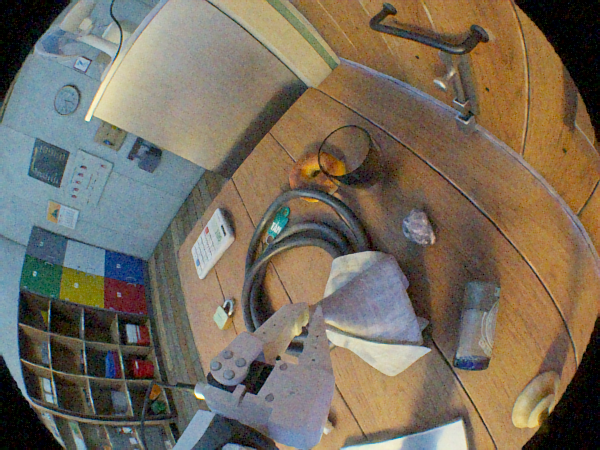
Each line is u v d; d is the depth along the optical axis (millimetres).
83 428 1250
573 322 132
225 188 639
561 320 150
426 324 266
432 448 190
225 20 396
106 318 2349
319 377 117
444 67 234
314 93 524
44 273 1839
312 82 520
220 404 108
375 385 285
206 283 582
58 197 2044
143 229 2988
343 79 479
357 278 236
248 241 522
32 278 1648
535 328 176
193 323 578
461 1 109
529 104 144
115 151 2143
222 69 478
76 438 1033
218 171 669
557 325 153
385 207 352
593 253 126
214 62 459
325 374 119
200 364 1995
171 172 2655
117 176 2338
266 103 587
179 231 2879
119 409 1667
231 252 549
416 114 352
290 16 386
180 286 2533
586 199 119
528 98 142
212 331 522
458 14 130
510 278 218
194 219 2695
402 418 244
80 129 1765
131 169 2377
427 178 320
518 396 155
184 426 1940
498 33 107
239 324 474
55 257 2093
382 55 340
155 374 2302
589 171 93
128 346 2217
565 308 150
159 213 2950
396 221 336
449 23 154
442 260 281
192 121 537
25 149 1426
